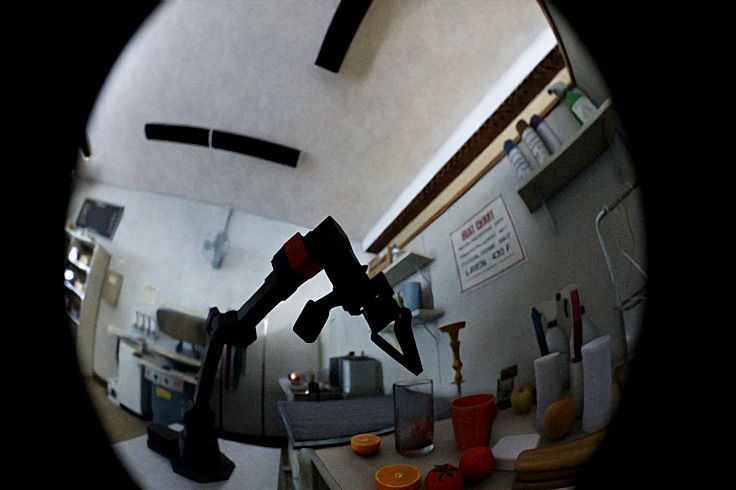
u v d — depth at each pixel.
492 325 0.649
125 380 0.860
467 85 1.390
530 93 1.103
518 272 0.578
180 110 1.277
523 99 1.178
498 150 1.979
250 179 2.393
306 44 1.149
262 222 3.018
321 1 0.834
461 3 0.720
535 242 0.519
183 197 2.396
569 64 0.194
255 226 2.933
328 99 1.635
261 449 0.490
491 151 2.017
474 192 0.822
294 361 2.497
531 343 0.473
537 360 0.264
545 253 0.475
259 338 2.384
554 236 0.443
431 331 0.962
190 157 1.846
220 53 0.985
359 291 0.200
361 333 1.667
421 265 1.066
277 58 1.208
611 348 0.169
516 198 0.606
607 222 0.231
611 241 0.217
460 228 0.885
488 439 0.252
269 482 0.309
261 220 3.021
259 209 2.928
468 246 0.828
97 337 0.824
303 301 2.893
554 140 0.362
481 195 0.782
